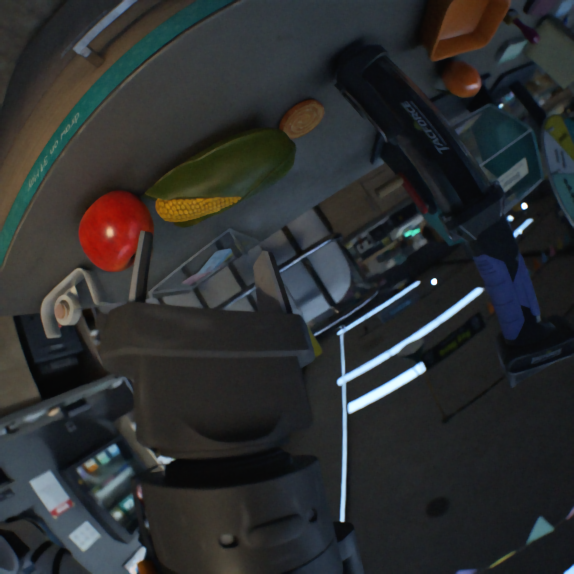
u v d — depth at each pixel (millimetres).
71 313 241
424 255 9590
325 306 879
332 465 2443
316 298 846
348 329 8993
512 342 163
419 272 9651
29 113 181
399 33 157
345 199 2049
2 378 776
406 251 2303
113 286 350
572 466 497
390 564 831
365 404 3427
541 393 1256
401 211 1968
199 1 96
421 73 239
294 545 57
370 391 3742
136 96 122
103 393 1793
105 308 1015
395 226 1998
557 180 315
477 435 1501
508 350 165
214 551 51
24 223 137
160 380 93
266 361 122
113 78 109
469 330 2554
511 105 2102
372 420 2917
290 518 64
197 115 171
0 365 801
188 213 209
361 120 308
